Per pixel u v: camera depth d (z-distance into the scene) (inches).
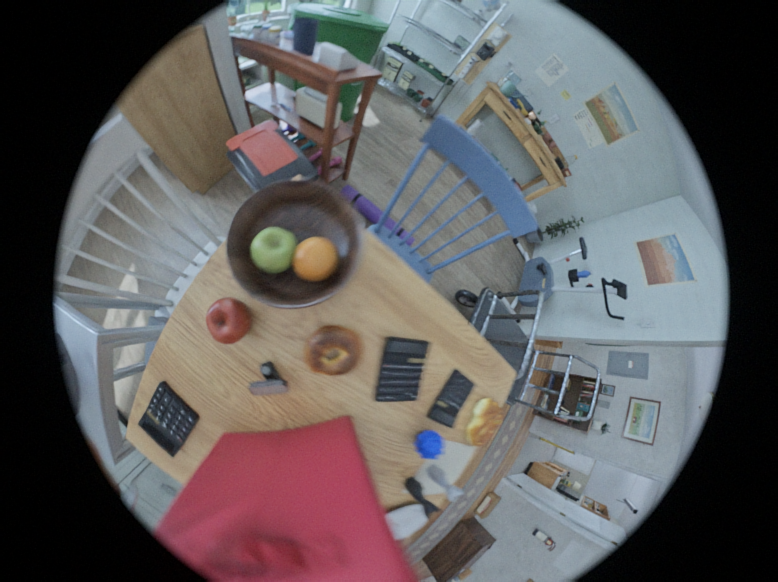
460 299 51.77
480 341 16.91
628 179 27.78
